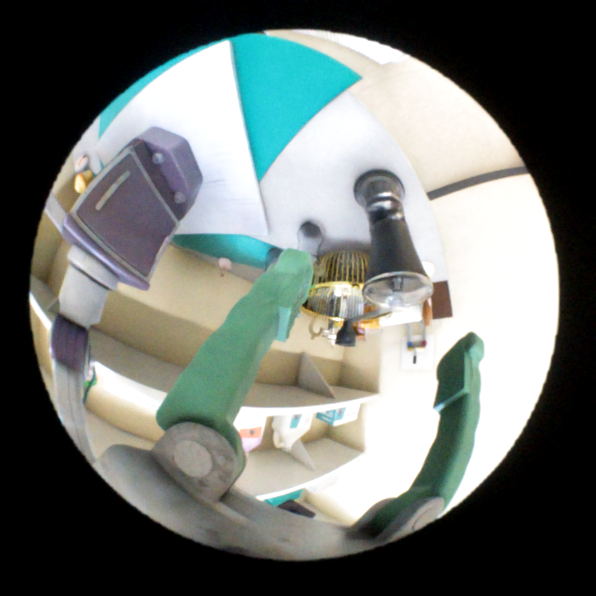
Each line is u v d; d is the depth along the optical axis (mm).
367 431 629
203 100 80
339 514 306
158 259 211
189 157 166
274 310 60
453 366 51
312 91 86
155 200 168
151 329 418
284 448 487
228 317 54
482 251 434
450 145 355
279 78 67
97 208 68
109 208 91
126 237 137
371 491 350
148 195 150
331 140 157
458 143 296
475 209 460
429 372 540
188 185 194
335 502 408
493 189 289
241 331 51
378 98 323
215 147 165
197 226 361
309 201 275
